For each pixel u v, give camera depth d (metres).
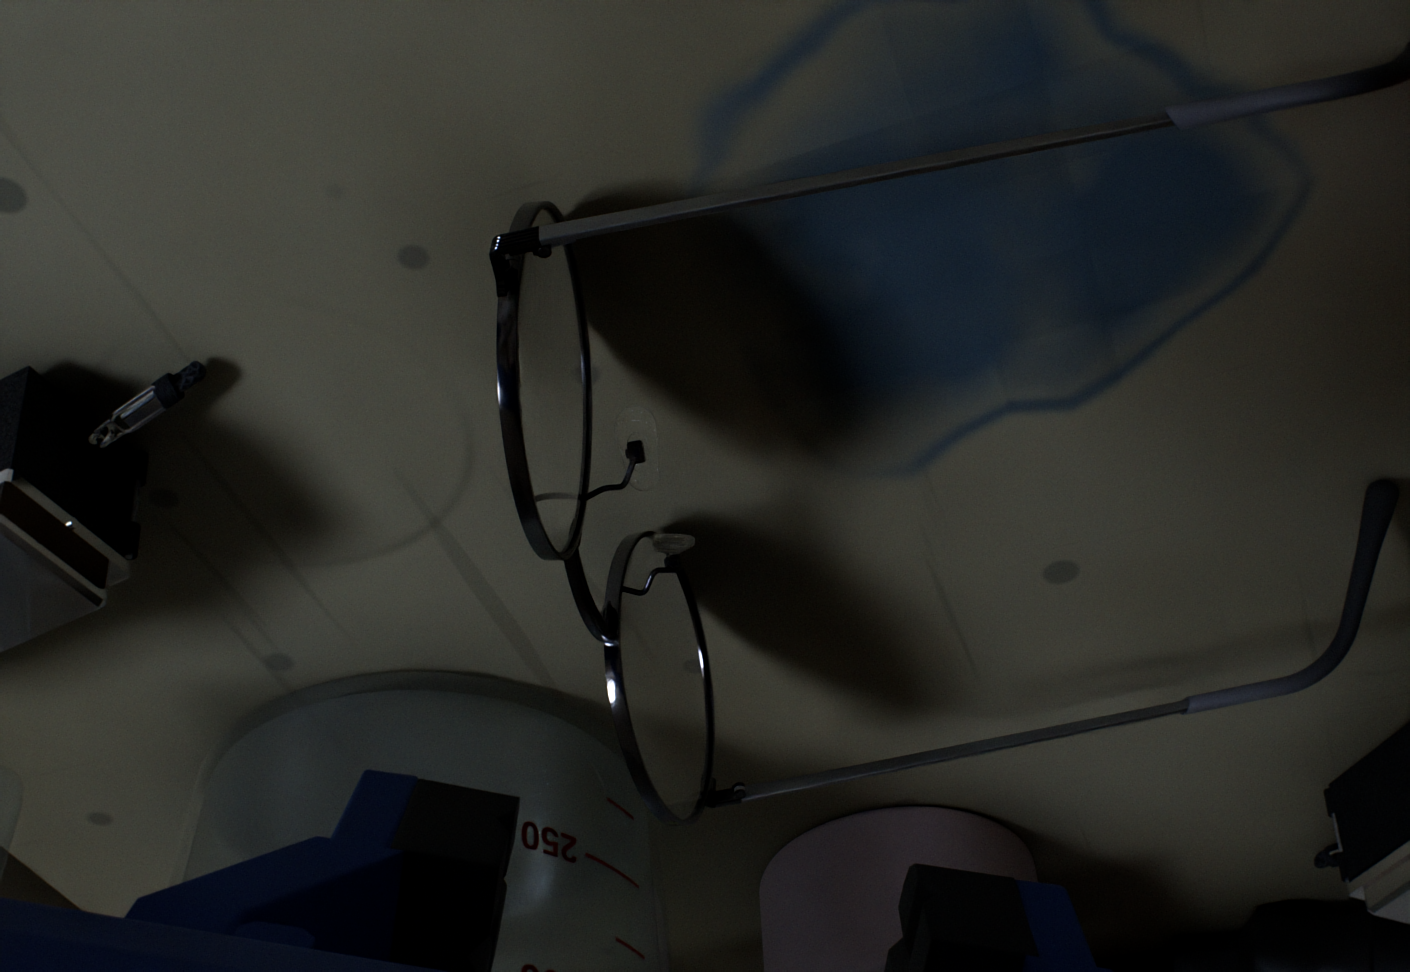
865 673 0.364
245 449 0.309
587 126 0.262
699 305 0.289
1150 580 0.346
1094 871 0.427
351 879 0.143
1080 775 0.396
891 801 0.400
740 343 0.296
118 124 0.259
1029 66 0.257
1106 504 0.329
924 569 0.341
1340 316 0.297
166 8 0.245
